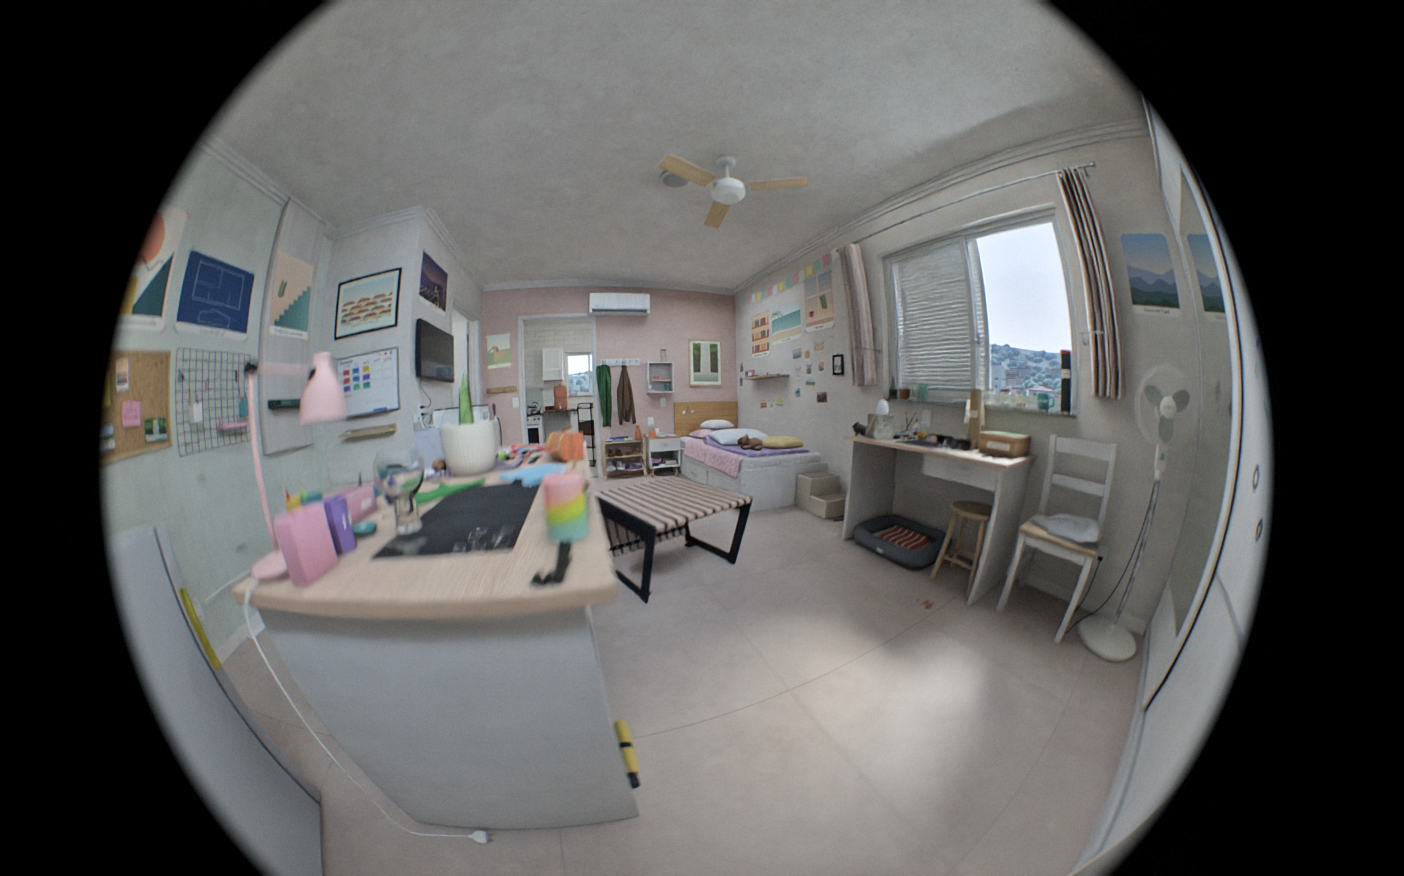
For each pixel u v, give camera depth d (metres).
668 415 4.453
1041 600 1.046
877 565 1.760
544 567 0.406
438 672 0.340
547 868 0.351
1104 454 0.761
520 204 1.867
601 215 2.245
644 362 4.215
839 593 1.527
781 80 0.862
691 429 4.553
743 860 0.406
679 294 4.183
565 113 1.055
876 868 0.305
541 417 5.655
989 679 0.754
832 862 0.358
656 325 4.170
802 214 2.212
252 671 0.428
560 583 0.366
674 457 4.451
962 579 1.443
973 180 1.099
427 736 0.342
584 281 3.723
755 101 1.038
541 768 0.421
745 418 4.546
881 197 1.740
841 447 2.831
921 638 1.087
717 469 3.167
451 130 0.913
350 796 0.300
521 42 0.518
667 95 1.014
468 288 2.846
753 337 4.100
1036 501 1.205
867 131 1.103
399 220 1.459
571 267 3.276
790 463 2.914
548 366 5.769
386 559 0.377
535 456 1.299
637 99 1.029
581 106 1.026
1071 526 0.862
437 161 1.111
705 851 0.438
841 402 2.771
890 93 0.763
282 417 1.073
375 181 1.005
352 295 1.462
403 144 0.843
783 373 3.579
